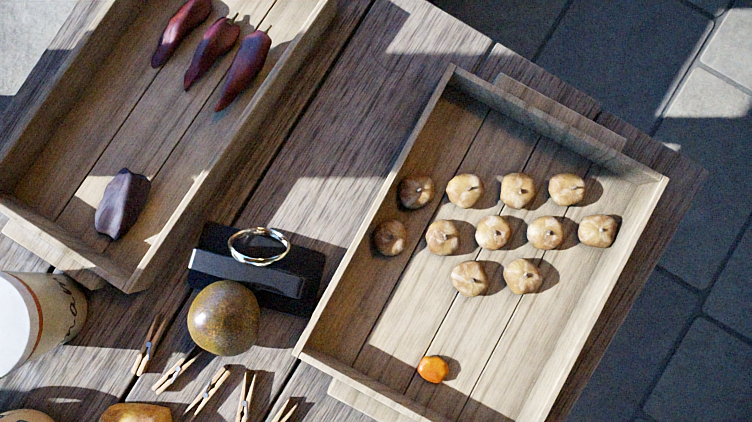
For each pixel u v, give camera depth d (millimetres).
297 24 477
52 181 468
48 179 468
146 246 467
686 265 1265
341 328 466
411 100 484
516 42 1284
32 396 468
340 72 484
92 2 484
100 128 471
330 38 486
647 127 1278
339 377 427
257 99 436
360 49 486
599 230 453
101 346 471
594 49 1285
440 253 456
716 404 1252
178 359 471
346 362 465
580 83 1281
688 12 1292
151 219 468
